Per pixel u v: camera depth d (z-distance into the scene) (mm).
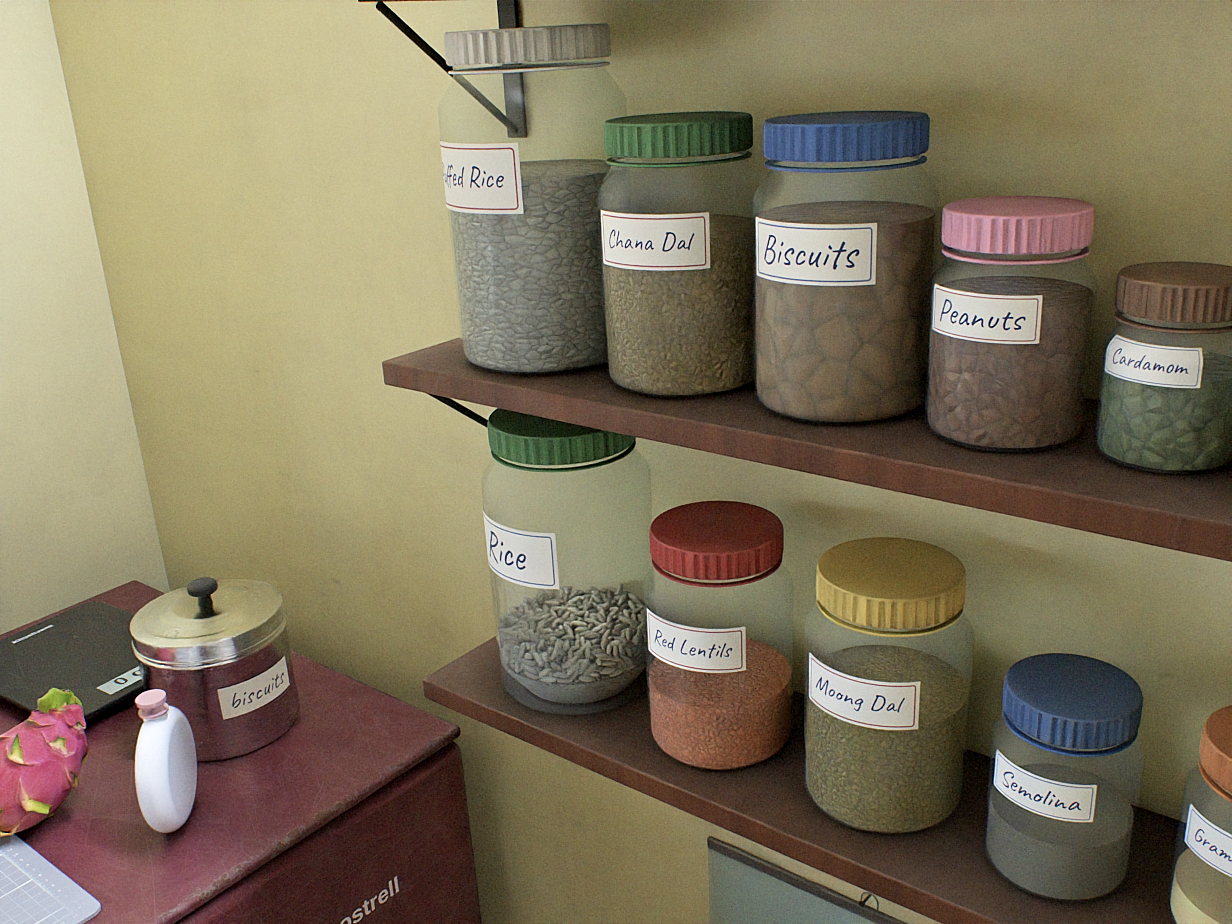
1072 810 622
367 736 1039
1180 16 578
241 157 1101
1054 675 650
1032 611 730
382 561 1160
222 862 886
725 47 743
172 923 839
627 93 801
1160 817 712
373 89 959
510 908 1210
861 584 676
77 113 1263
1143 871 668
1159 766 708
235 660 989
